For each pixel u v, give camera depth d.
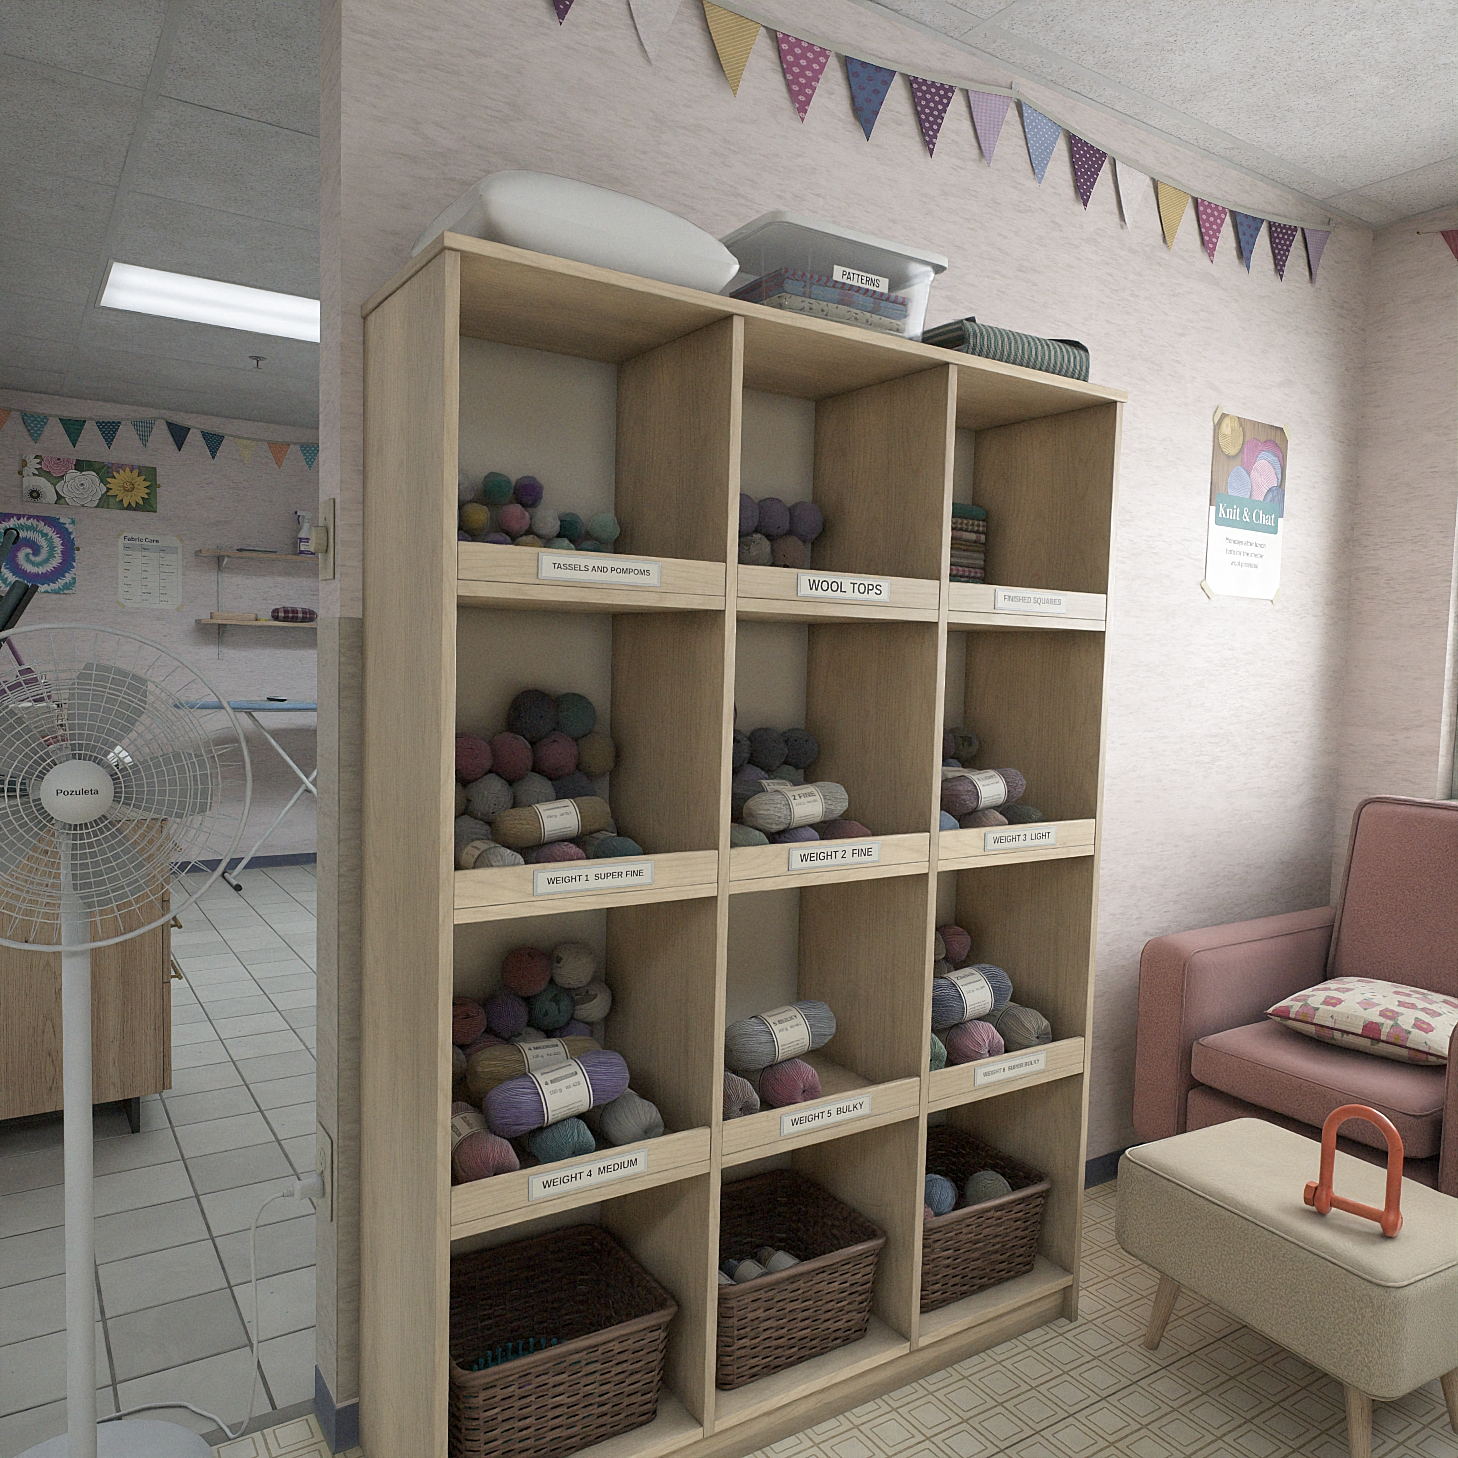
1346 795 3.007
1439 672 2.809
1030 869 2.099
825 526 1.967
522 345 1.677
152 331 4.200
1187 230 2.520
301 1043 3.360
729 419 1.505
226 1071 3.123
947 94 2.098
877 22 2.010
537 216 1.385
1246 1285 1.734
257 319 4.020
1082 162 2.310
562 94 1.699
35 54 2.234
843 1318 1.787
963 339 1.810
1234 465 2.674
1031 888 2.098
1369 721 2.953
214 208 2.999
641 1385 1.585
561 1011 1.718
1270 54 2.111
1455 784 2.846
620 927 1.791
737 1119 1.602
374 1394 1.597
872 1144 1.886
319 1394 1.735
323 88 1.608
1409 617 2.866
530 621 1.724
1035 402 1.948
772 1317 1.766
